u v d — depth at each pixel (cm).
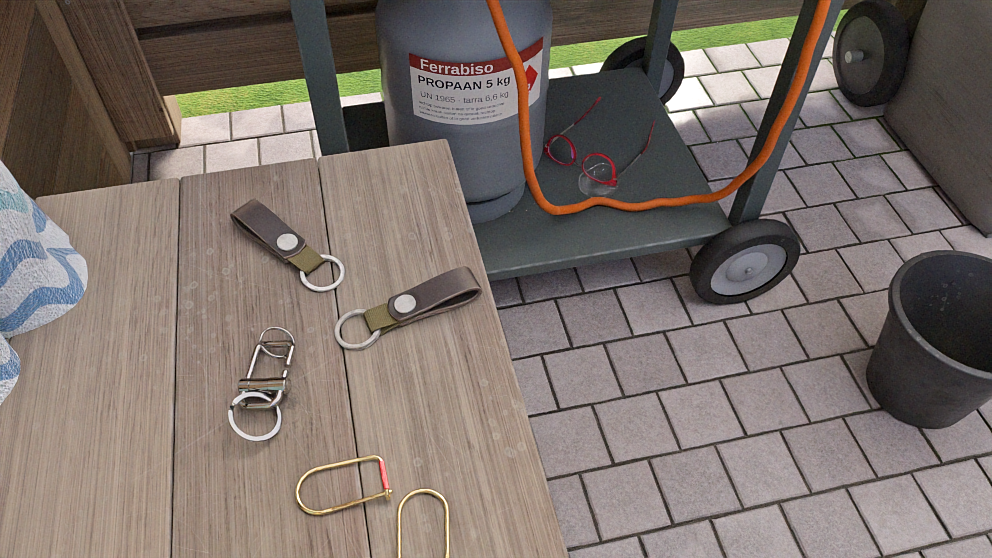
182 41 132.4
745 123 156.0
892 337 107.3
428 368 53.3
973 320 114.3
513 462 49.1
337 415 51.0
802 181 145.9
